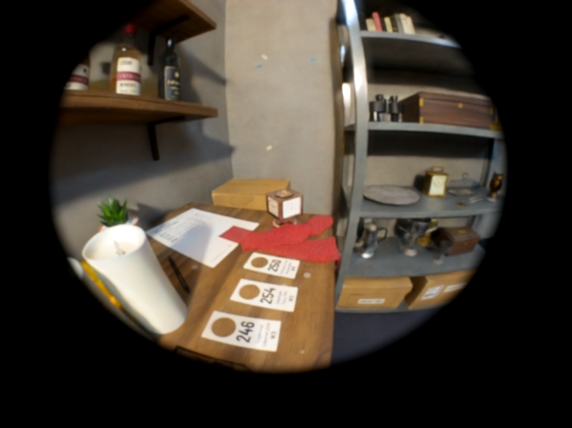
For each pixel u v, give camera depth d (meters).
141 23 0.325
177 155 0.620
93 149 0.314
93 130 0.308
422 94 0.453
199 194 0.753
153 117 0.394
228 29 0.815
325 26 0.691
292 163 0.944
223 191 0.738
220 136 0.912
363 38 0.427
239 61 0.860
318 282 0.268
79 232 0.262
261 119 0.922
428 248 0.713
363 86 0.463
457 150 0.674
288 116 0.881
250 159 1.004
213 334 0.162
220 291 0.250
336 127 0.833
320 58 0.754
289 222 0.478
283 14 0.718
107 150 0.354
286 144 0.924
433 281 0.563
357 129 0.505
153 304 0.142
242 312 0.208
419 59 0.497
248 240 0.389
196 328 0.168
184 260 0.328
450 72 0.532
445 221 0.779
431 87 0.638
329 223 0.474
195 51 0.634
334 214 0.959
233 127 0.978
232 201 0.727
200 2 0.559
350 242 0.613
